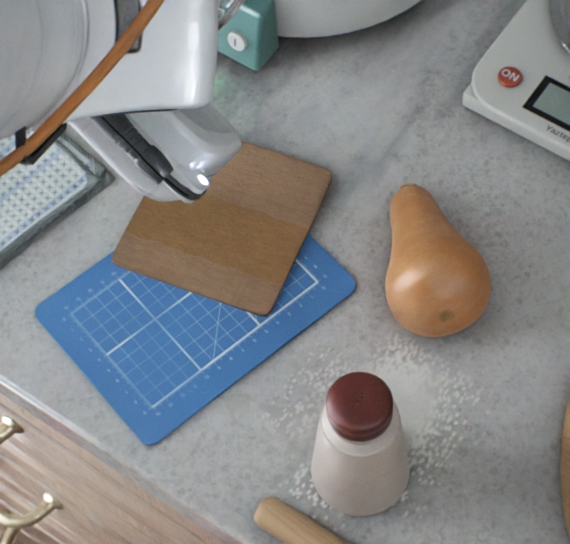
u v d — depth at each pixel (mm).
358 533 917
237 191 1034
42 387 976
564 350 971
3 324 1000
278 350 981
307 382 969
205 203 1030
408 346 978
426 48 1095
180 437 954
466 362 970
